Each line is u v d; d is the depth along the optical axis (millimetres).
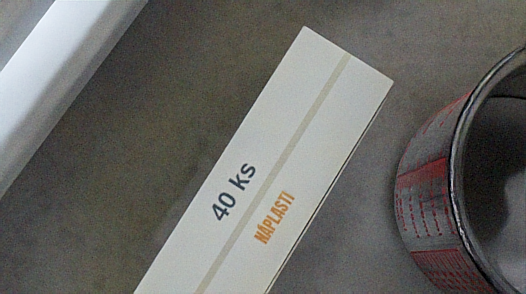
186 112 401
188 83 403
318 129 325
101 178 397
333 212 395
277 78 327
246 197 321
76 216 394
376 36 407
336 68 328
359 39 407
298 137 324
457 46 407
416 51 406
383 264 392
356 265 392
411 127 401
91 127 400
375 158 399
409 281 391
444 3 409
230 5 409
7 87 310
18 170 324
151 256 392
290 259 392
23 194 395
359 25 408
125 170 397
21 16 282
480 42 407
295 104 326
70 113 401
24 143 310
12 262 391
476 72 405
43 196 395
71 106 401
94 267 391
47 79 310
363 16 408
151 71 404
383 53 406
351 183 397
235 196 321
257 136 324
